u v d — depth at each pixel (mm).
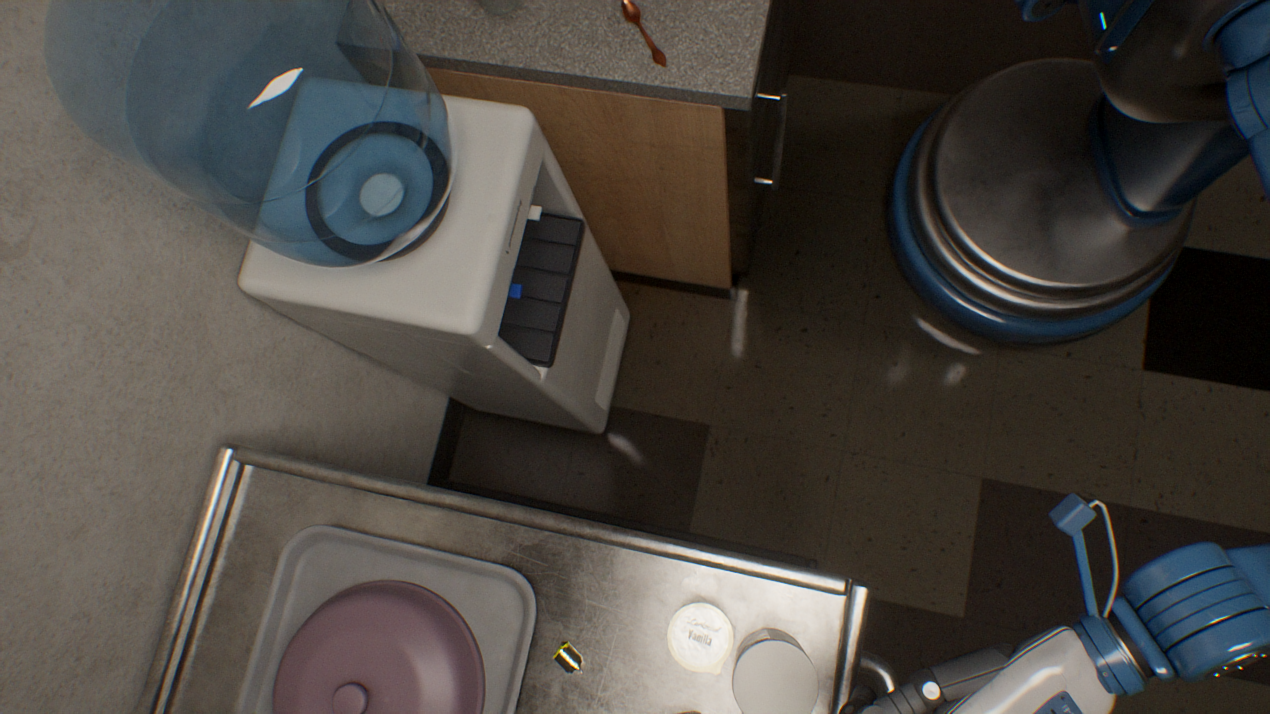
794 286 2003
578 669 938
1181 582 614
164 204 969
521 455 1988
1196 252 1913
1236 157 1373
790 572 919
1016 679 629
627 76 1160
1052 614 1780
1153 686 1728
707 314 2012
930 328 1944
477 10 1211
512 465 1985
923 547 1839
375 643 915
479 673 944
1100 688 631
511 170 1053
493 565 965
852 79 2104
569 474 1964
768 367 1967
